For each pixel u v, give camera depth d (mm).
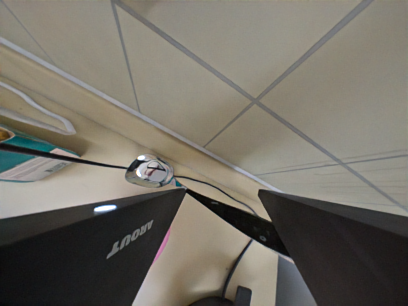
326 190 124
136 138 187
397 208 106
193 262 162
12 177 109
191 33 51
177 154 180
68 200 138
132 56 72
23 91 171
